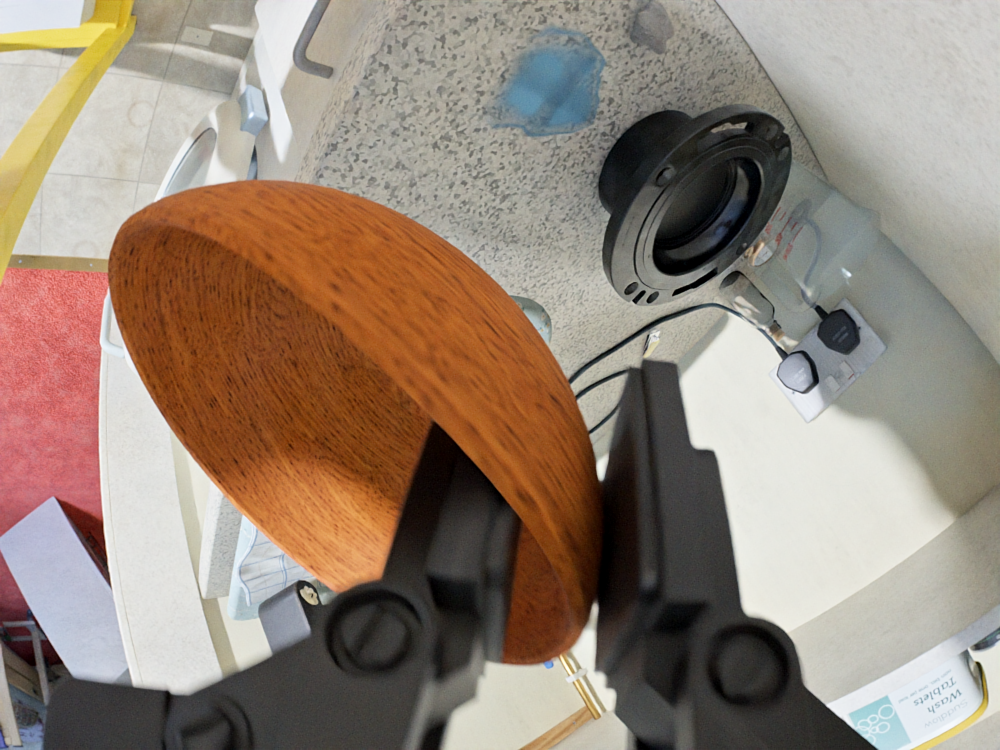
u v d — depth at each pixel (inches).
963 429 16.78
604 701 31.27
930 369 18.14
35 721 55.83
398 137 9.74
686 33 10.43
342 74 8.96
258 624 24.55
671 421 2.37
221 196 2.03
